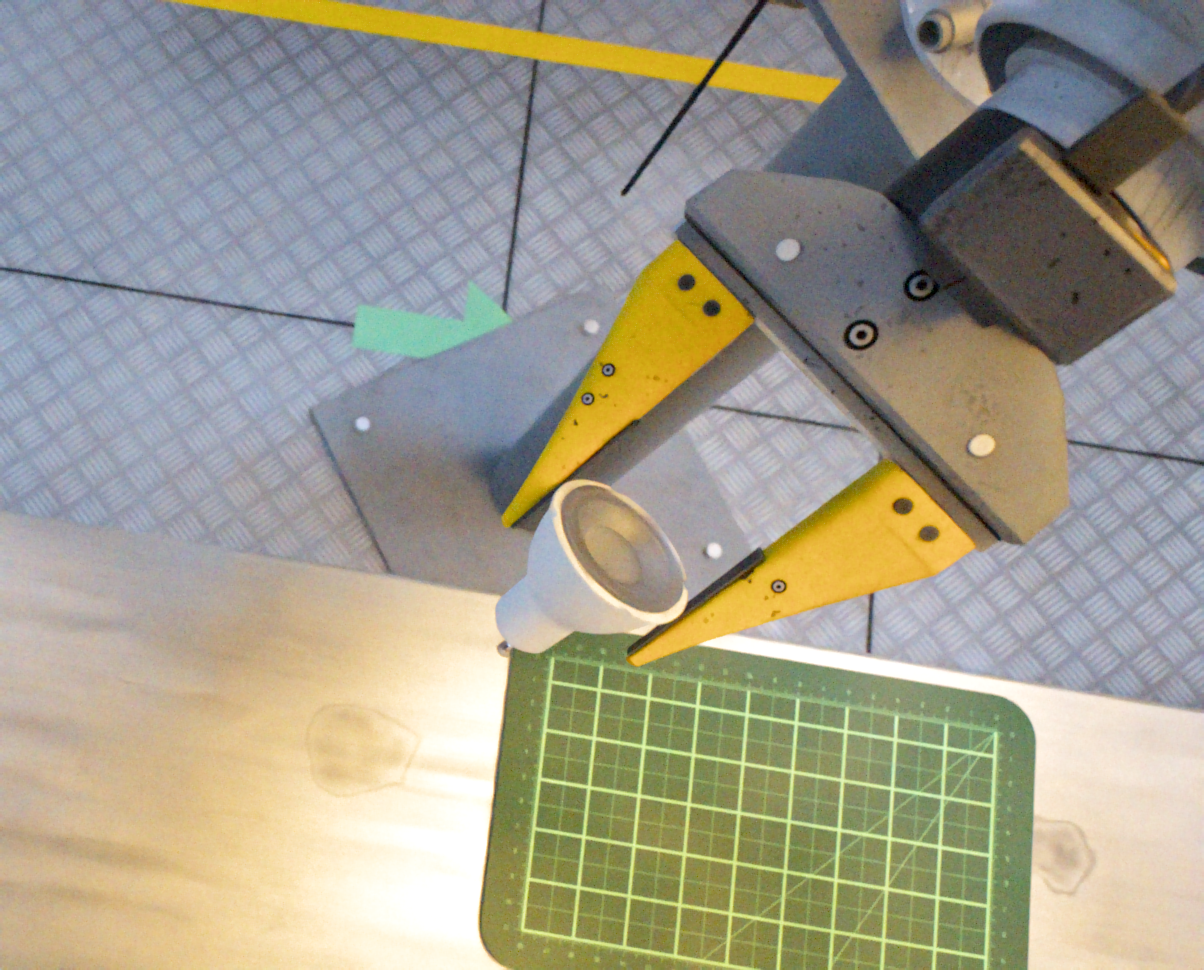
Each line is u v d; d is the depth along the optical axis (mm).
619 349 352
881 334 321
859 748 636
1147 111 242
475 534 1556
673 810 629
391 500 1564
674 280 342
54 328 1617
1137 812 634
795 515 1577
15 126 1671
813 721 638
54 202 1651
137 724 638
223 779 633
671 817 628
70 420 1594
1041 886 627
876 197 318
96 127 1672
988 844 627
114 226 1645
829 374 339
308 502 1575
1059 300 246
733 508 1578
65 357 1610
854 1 682
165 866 625
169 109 1678
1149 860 629
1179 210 287
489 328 1621
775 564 348
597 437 361
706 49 1702
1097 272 241
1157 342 1626
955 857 626
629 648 377
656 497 1567
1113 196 288
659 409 1144
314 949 618
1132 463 1594
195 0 1708
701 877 623
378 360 1612
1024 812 630
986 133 305
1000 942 618
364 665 645
